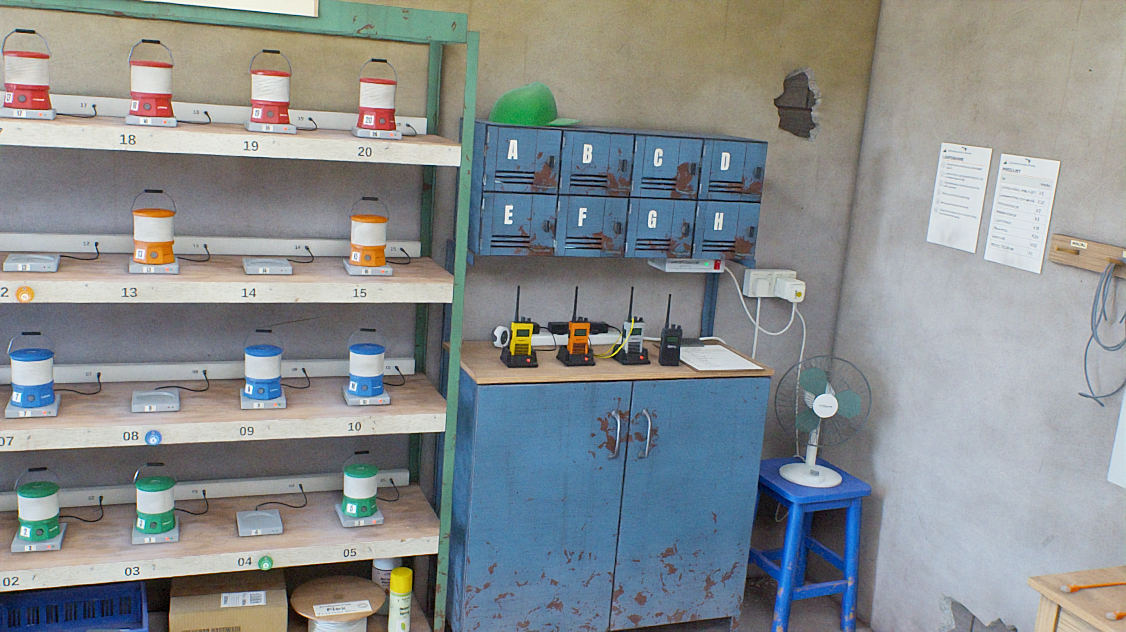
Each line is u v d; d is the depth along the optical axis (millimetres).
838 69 3441
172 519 2738
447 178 3066
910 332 3311
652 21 3176
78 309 2797
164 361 2905
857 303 3561
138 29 2691
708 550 3194
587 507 3009
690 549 3170
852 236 3586
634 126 3236
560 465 2947
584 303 3315
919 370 3273
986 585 3014
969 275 3070
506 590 2979
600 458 2987
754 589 3705
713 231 3107
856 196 3564
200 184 2831
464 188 2677
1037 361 2835
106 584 2918
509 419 2859
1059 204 2762
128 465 2937
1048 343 2799
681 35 3219
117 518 2824
